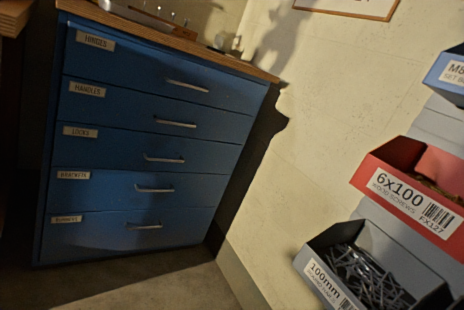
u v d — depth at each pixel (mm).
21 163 1174
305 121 953
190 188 1073
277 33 1110
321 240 642
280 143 1045
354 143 796
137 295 1026
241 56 1306
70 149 760
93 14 612
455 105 593
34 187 1256
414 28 687
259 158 1137
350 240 749
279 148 1047
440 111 606
